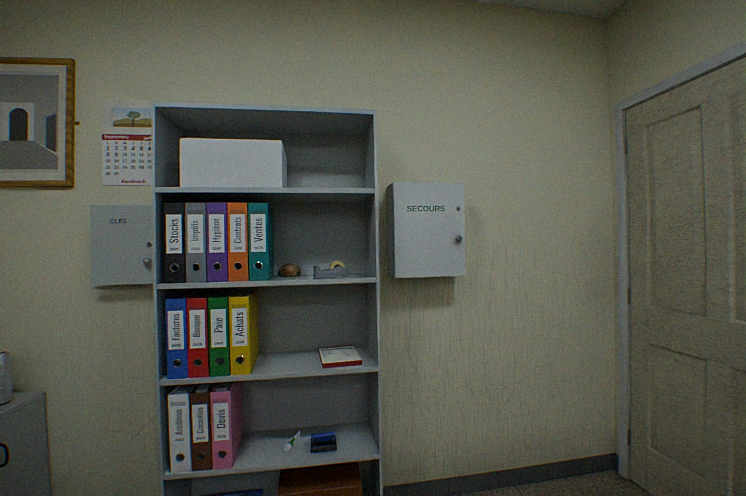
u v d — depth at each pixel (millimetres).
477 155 1866
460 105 1853
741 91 1353
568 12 1954
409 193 1648
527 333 1908
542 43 1935
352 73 1761
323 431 1657
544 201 1929
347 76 1756
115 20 1582
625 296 1912
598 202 1985
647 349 1793
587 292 1970
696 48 1509
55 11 1540
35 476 1432
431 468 1816
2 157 1492
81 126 1558
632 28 1828
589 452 1969
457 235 1658
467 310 1852
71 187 1550
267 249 1404
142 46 1601
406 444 1795
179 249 1350
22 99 1506
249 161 1406
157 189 1332
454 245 1682
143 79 1602
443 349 1829
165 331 1400
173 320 1345
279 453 1477
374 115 1471
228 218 1380
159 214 1367
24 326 1515
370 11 1777
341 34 1753
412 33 1813
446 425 1830
